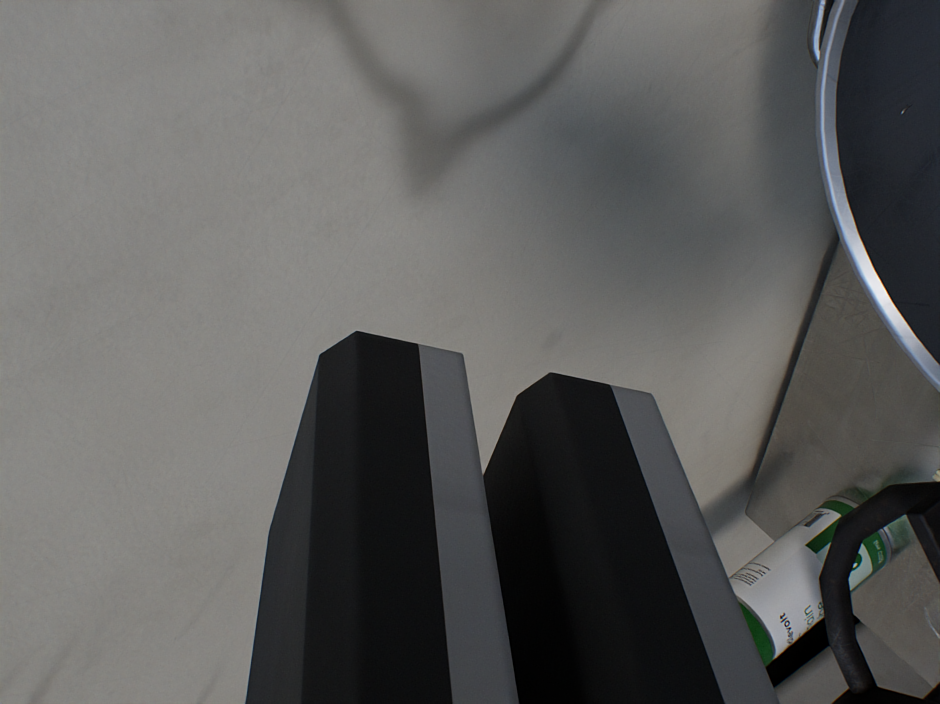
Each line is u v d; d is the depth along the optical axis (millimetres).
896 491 640
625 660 55
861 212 460
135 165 374
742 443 956
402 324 529
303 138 415
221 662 625
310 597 55
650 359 730
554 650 60
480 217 515
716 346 786
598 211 576
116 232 387
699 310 730
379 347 73
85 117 351
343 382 70
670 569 62
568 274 597
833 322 806
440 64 435
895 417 804
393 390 69
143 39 346
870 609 947
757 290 769
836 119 439
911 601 896
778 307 813
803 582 850
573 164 535
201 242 415
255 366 480
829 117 439
